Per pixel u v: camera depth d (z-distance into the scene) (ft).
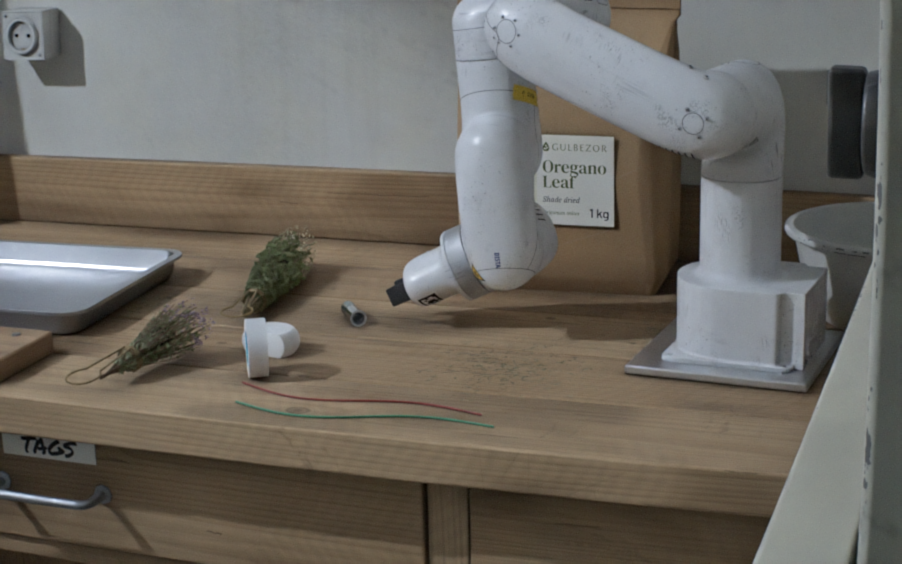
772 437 4.870
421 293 5.897
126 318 6.194
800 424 4.966
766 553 1.927
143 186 7.490
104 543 5.557
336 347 5.797
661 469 4.704
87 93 7.560
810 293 5.353
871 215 6.249
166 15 7.339
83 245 6.841
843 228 6.230
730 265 5.397
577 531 4.995
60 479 5.550
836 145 2.062
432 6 6.945
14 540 5.701
